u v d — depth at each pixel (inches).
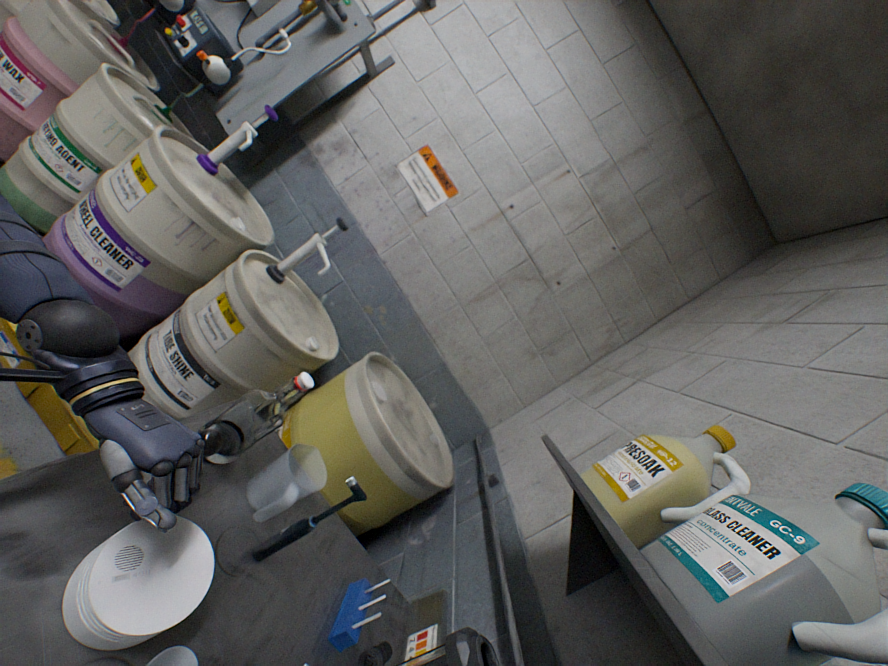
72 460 11.74
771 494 17.78
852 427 17.95
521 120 51.49
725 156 51.23
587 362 57.27
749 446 21.76
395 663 21.11
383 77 50.90
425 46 49.99
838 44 32.13
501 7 48.70
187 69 36.91
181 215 33.51
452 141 52.33
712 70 45.73
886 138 33.00
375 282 56.15
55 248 32.49
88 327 10.32
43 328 9.40
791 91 38.57
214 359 34.32
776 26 35.95
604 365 53.51
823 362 23.89
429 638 22.14
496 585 24.72
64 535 10.32
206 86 40.21
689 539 11.00
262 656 14.02
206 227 35.44
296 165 53.44
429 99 51.33
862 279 29.66
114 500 12.36
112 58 36.92
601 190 52.85
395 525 45.15
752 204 52.26
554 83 50.39
